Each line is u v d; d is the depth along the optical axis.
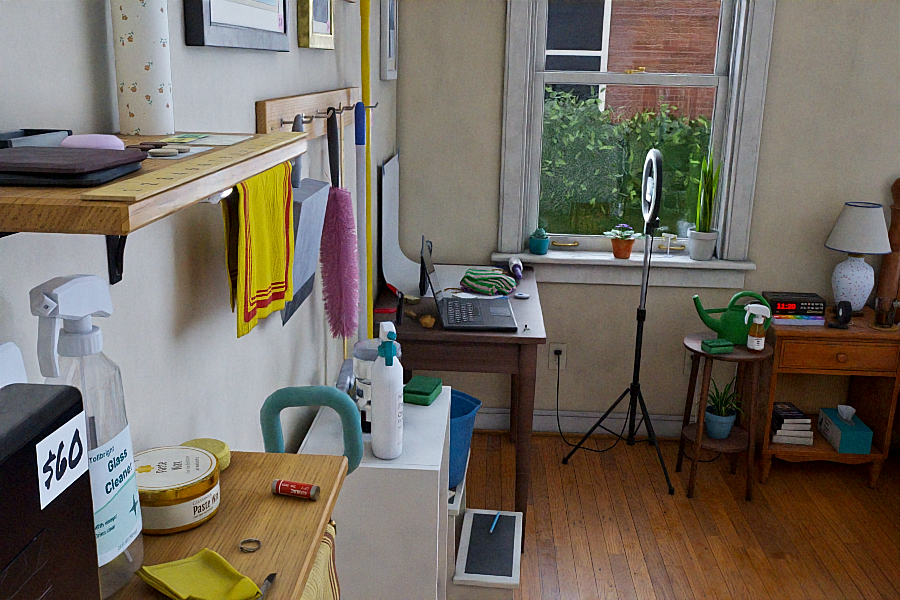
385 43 2.854
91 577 0.345
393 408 1.594
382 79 2.883
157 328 1.014
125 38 0.826
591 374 3.639
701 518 3.047
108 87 0.863
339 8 2.103
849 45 3.253
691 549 2.848
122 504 0.722
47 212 0.464
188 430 1.133
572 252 3.545
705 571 2.725
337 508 1.617
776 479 3.351
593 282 3.518
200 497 0.828
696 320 3.556
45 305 0.632
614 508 3.102
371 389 1.621
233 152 0.688
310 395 1.155
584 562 2.759
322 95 1.843
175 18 1.036
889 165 3.358
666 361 3.608
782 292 3.390
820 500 3.195
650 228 3.170
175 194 0.533
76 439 0.327
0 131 0.677
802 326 3.170
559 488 3.239
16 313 0.709
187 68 1.082
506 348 2.632
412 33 3.321
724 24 3.379
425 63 3.348
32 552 0.298
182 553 0.790
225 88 1.237
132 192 0.473
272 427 1.170
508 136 3.379
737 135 3.339
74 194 0.479
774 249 3.464
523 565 2.734
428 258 2.761
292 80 1.643
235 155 0.666
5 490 0.281
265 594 0.732
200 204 1.148
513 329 2.620
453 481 2.327
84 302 0.675
